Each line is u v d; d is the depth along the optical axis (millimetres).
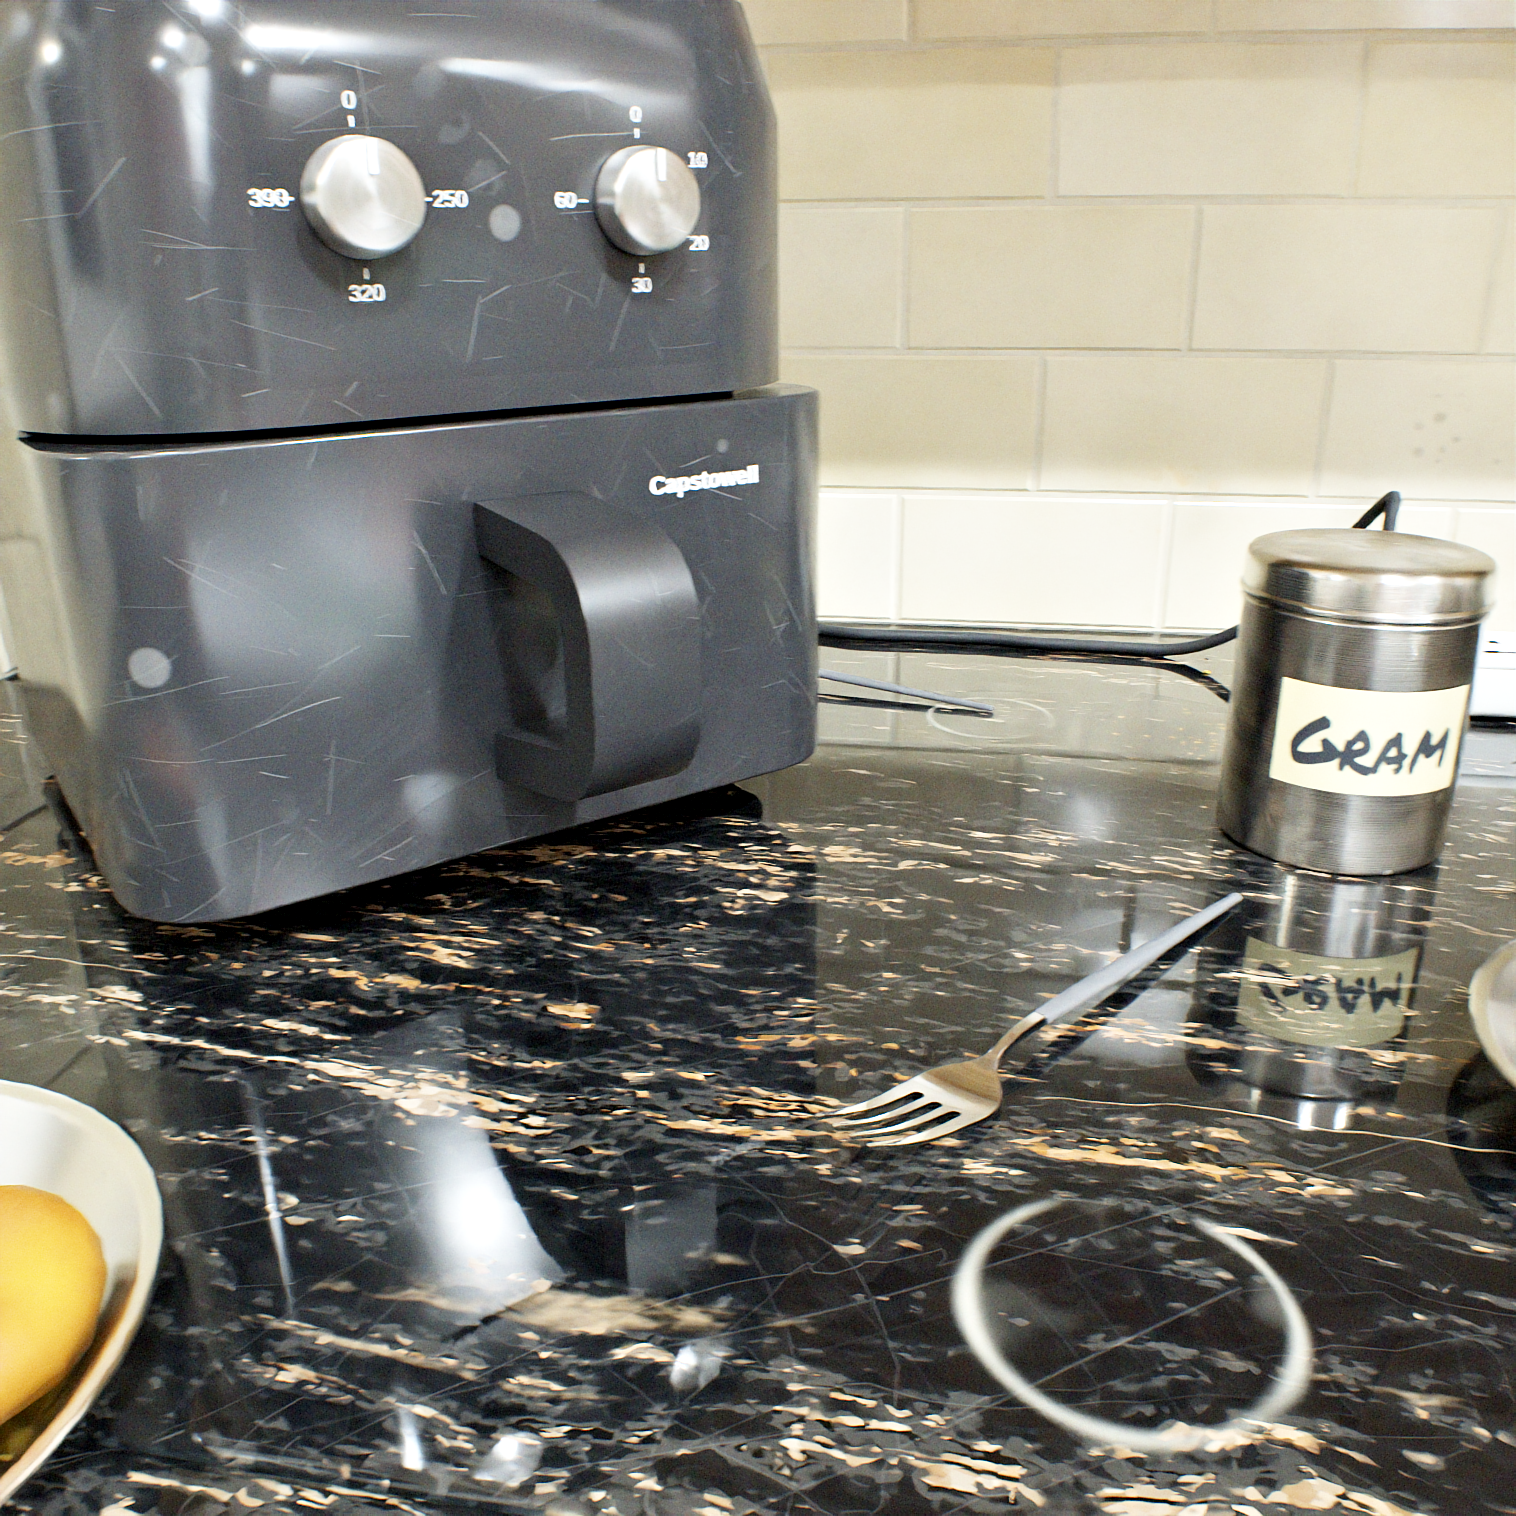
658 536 377
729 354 440
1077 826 516
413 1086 357
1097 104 690
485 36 366
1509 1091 347
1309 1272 286
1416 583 429
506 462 402
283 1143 333
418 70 355
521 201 381
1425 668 440
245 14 330
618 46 389
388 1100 351
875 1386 259
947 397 757
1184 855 489
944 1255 293
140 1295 257
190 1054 372
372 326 366
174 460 346
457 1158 328
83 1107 316
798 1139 334
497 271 383
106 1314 265
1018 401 751
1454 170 672
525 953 426
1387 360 711
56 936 439
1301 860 474
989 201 717
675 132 403
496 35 368
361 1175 322
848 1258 293
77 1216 270
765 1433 248
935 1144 331
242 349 350
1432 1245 292
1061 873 477
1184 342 726
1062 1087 353
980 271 730
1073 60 684
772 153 444
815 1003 395
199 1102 350
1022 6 679
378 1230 303
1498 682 616
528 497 406
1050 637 774
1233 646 753
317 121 342
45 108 325
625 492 429
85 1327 254
